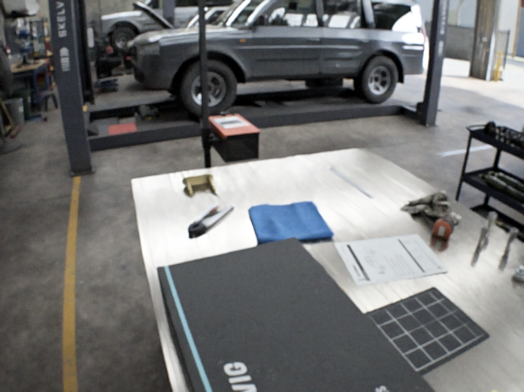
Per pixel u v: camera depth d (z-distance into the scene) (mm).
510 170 4009
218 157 4202
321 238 1180
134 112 5875
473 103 7533
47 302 2023
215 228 1236
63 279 2230
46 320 1888
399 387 506
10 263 2336
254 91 6769
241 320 645
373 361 556
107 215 3001
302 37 4992
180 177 1604
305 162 1769
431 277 996
